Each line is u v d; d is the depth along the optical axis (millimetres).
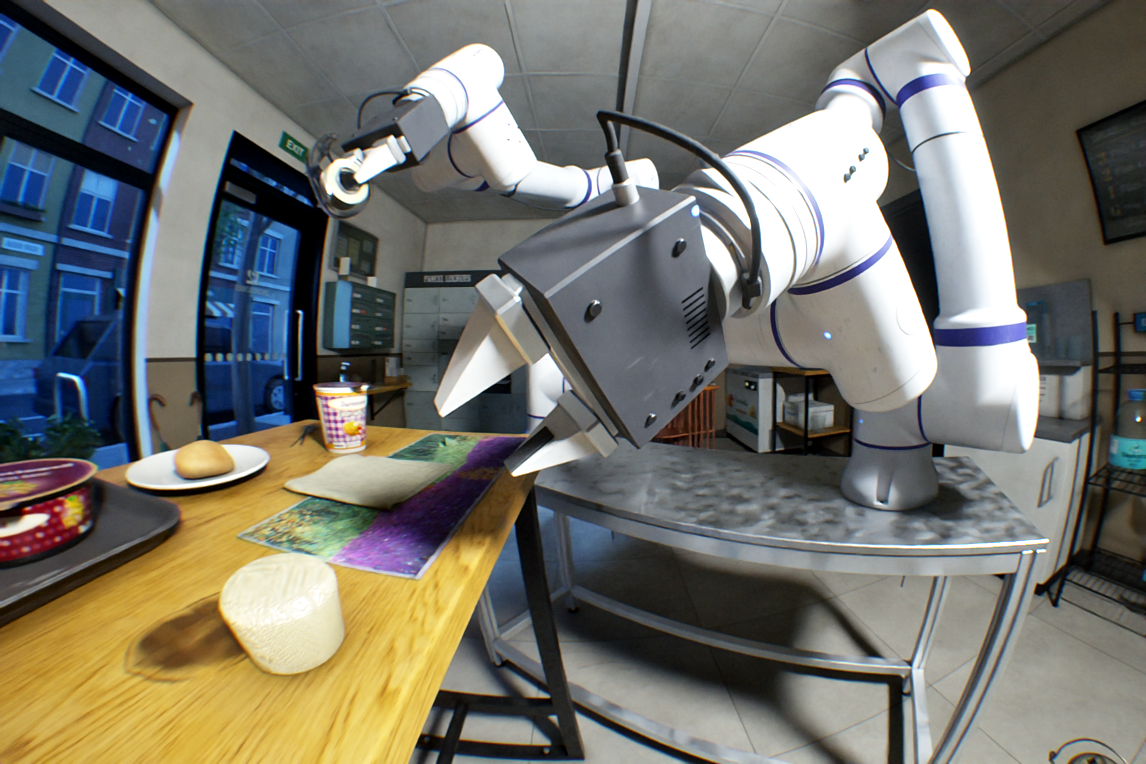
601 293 143
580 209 177
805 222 201
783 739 587
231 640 66
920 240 4402
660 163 2838
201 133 752
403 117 305
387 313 2588
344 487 288
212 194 909
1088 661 450
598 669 884
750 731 630
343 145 310
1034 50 1049
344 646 104
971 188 416
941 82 416
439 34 1192
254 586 79
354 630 118
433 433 594
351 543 201
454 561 219
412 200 3028
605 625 1125
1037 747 301
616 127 2271
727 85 1837
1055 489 875
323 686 75
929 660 753
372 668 98
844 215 226
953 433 459
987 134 1485
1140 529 658
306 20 804
